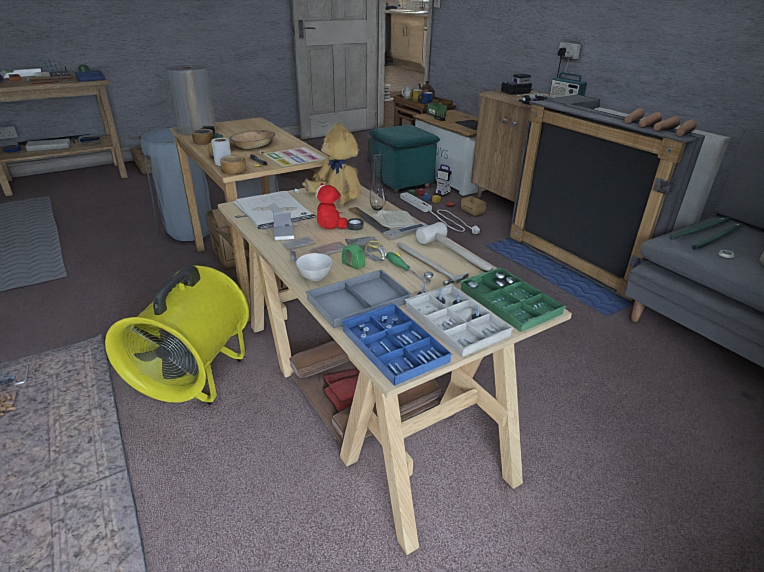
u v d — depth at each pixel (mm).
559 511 1578
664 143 2237
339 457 1741
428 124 3977
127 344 1847
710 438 1841
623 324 2446
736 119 2590
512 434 1591
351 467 1706
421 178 3908
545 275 2829
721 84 2605
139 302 2540
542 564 1434
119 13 3949
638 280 2336
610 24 3015
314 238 1750
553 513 1571
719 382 2101
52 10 3729
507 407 1556
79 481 1633
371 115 5416
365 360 1197
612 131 2436
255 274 2079
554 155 2789
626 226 2532
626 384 2081
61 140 3875
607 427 1878
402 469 1380
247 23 4468
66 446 1753
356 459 1711
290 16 4634
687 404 1988
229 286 2037
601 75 3149
